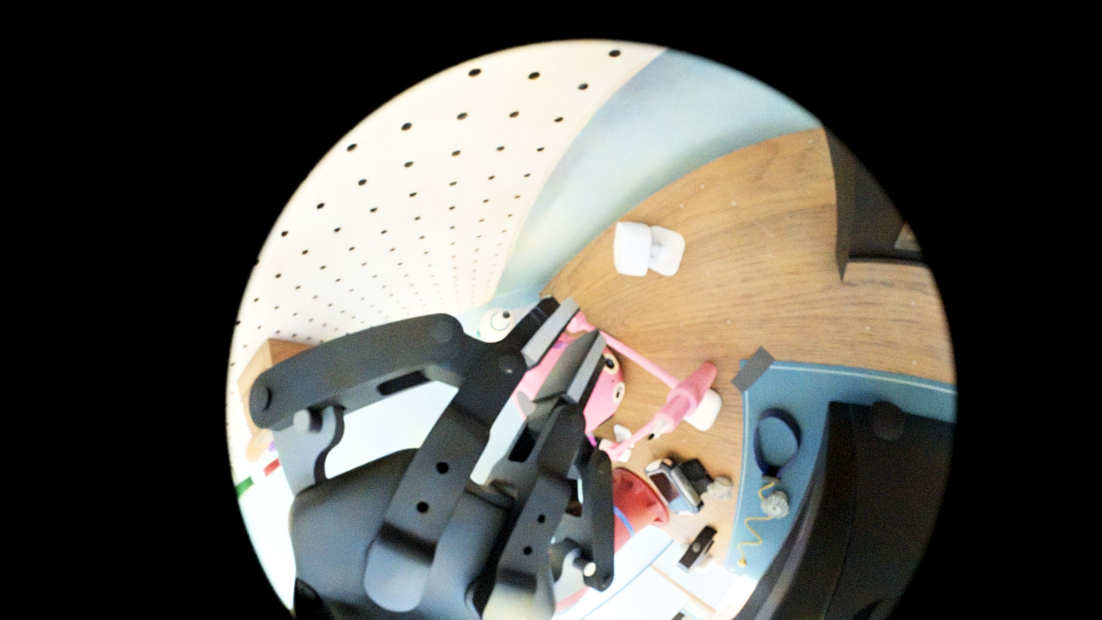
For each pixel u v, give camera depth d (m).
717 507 0.287
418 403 0.361
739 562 0.270
